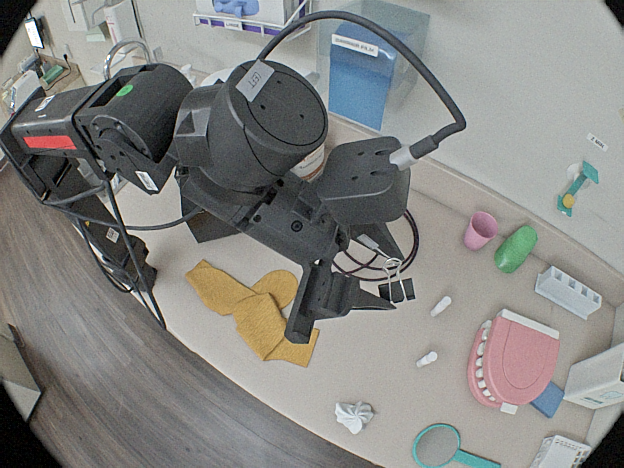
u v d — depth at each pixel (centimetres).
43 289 142.9
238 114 14.4
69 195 33.6
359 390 50.3
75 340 129.1
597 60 29.5
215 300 58.0
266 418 118.9
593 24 25.8
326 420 47.3
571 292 53.4
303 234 22.9
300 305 22.7
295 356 53.4
